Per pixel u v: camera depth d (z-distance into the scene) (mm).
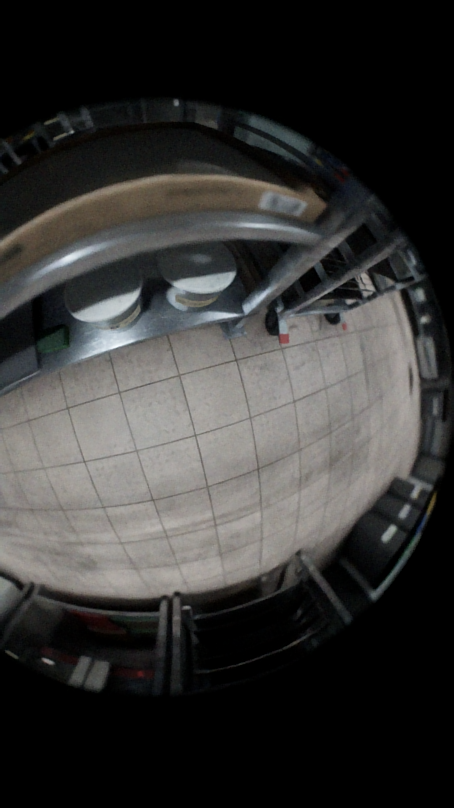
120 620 561
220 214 128
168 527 687
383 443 588
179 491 678
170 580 702
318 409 630
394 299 502
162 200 110
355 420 612
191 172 102
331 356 615
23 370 512
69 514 714
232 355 649
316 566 644
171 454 675
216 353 652
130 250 155
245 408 653
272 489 655
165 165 103
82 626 547
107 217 119
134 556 704
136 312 427
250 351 644
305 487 645
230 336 641
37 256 135
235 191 95
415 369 500
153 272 487
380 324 559
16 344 511
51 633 320
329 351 615
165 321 491
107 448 688
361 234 143
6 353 515
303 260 187
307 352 626
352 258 150
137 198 103
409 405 535
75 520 713
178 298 414
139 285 344
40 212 114
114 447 686
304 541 649
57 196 112
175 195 104
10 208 117
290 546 656
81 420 690
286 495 652
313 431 635
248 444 656
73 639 381
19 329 509
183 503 679
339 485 628
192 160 100
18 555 769
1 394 535
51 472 709
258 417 651
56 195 112
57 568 746
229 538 674
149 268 487
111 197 95
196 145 95
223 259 332
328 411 626
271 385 643
